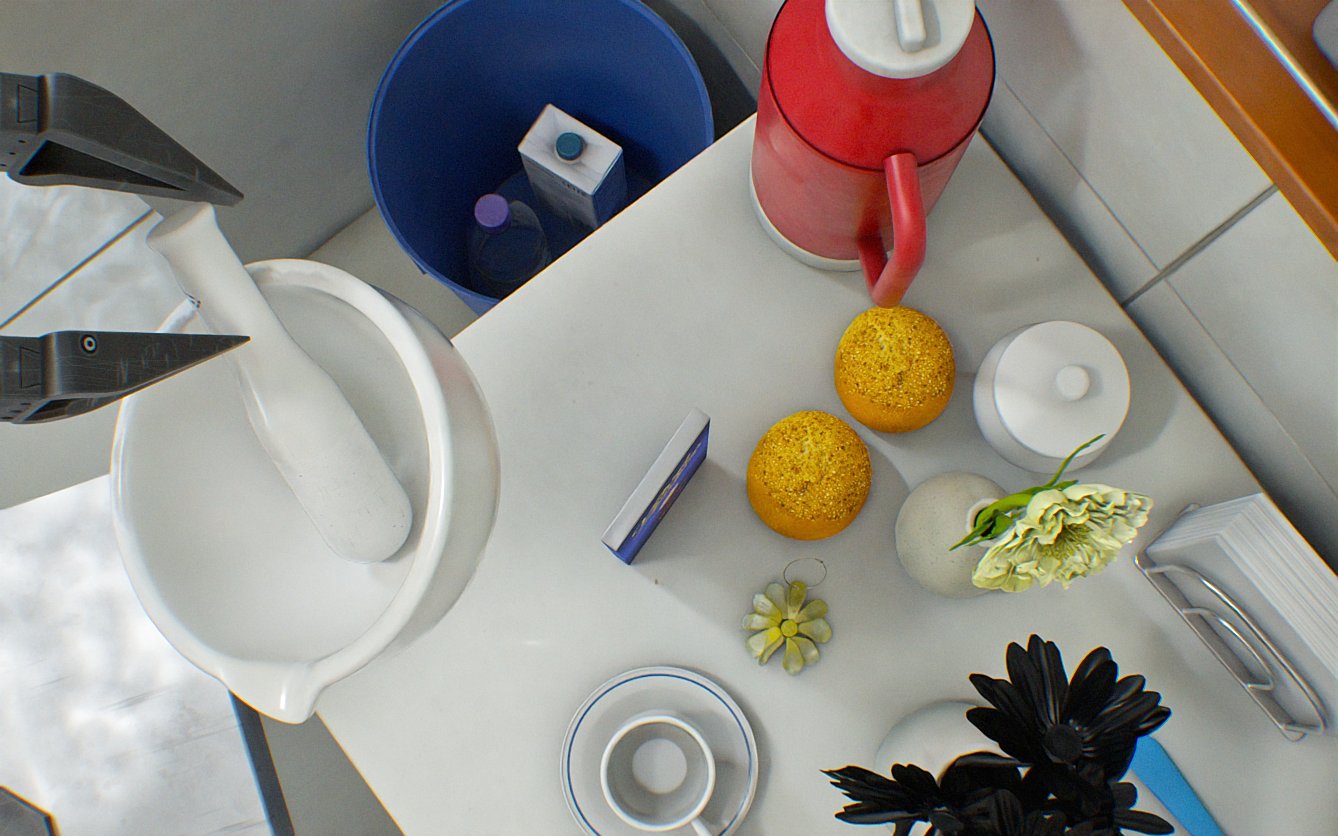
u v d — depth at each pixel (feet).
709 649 2.906
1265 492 2.924
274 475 1.905
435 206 4.974
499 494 1.721
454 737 2.893
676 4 4.534
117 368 1.467
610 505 2.946
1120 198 2.735
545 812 2.870
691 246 3.012
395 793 2.881
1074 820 2.324
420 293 5.533
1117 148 2.612
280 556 1.879
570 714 2.894
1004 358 2.741
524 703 2.899
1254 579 2.486
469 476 1.617
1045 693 2.340
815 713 2.885
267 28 3.971
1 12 3.142
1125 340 2.969
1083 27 2.428
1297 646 2.519
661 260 3.009
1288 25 1.449
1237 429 2.944
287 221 5.160
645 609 2.918
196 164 1.597
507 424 2.972
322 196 5.179
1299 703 2.734
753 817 2.861
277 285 1.692
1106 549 2.010
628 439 2.963
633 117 5.057
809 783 2.868
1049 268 2.991
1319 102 1.332
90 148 1.497
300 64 4.266
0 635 3.061
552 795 2.875
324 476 1.731
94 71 3.586
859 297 2.991
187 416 1.826
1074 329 2.742
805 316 2.988
